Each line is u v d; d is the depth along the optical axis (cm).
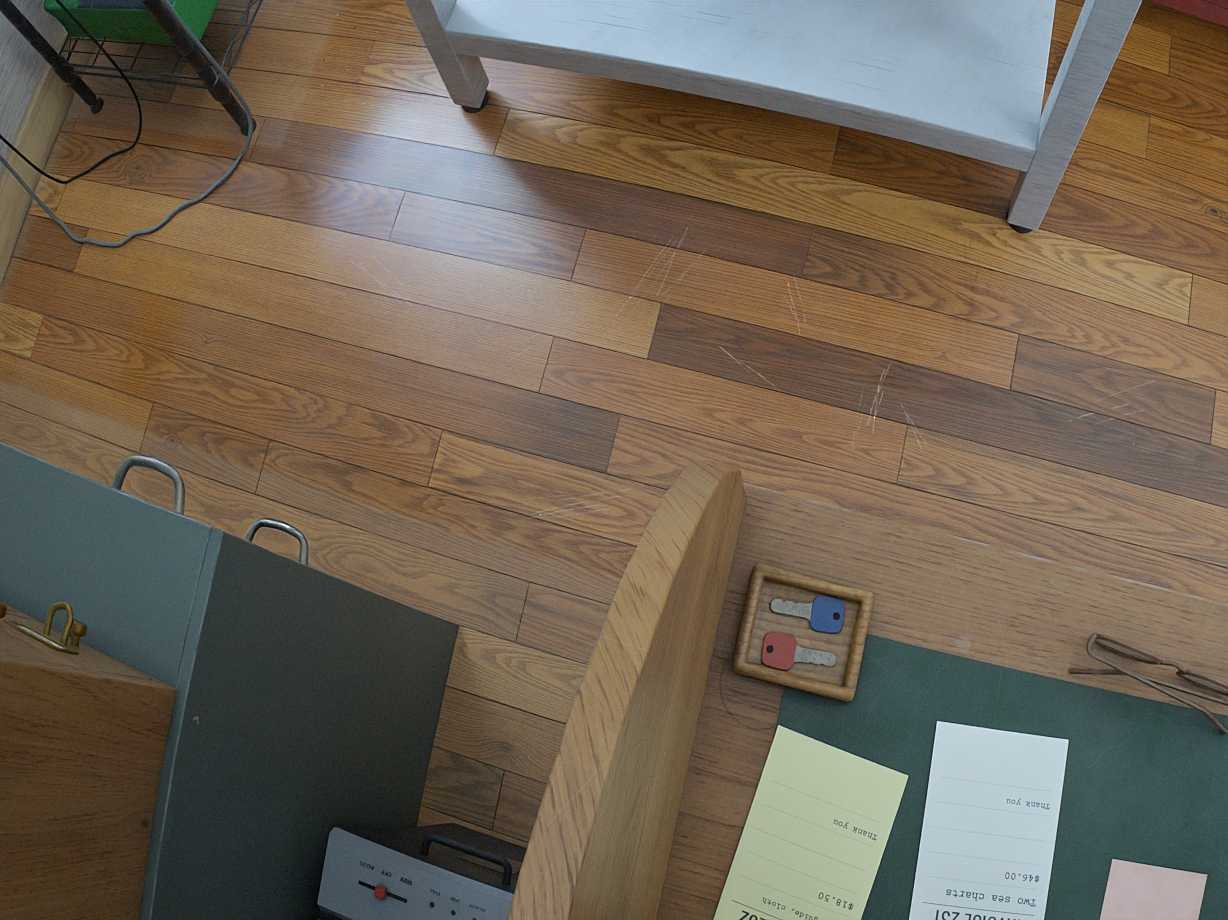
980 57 143.0
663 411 155.2
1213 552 153.1
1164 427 157.0
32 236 159.0
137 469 150.5
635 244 160.7
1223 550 153.2
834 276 160.5
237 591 83.2
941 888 69.8
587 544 150.7
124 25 143.7
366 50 167.5
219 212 160.5
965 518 153.1
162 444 151.5
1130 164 166.5
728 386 156.3
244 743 87.6
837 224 162.3
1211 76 171.1
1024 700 72.9
